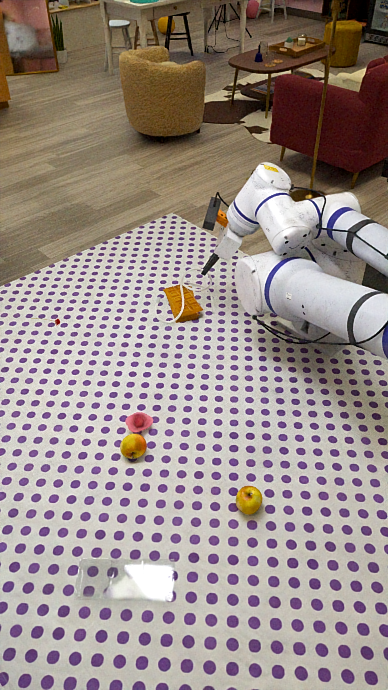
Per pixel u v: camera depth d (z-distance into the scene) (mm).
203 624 1023
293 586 1074
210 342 1614
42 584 1083
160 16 5433
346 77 4291
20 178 4127
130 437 1285
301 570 1098
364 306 1048
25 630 1019
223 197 3857
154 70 4129
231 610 1041
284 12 7874
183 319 1688
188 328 1663
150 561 1116
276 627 1017
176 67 4150
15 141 4667
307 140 3904
